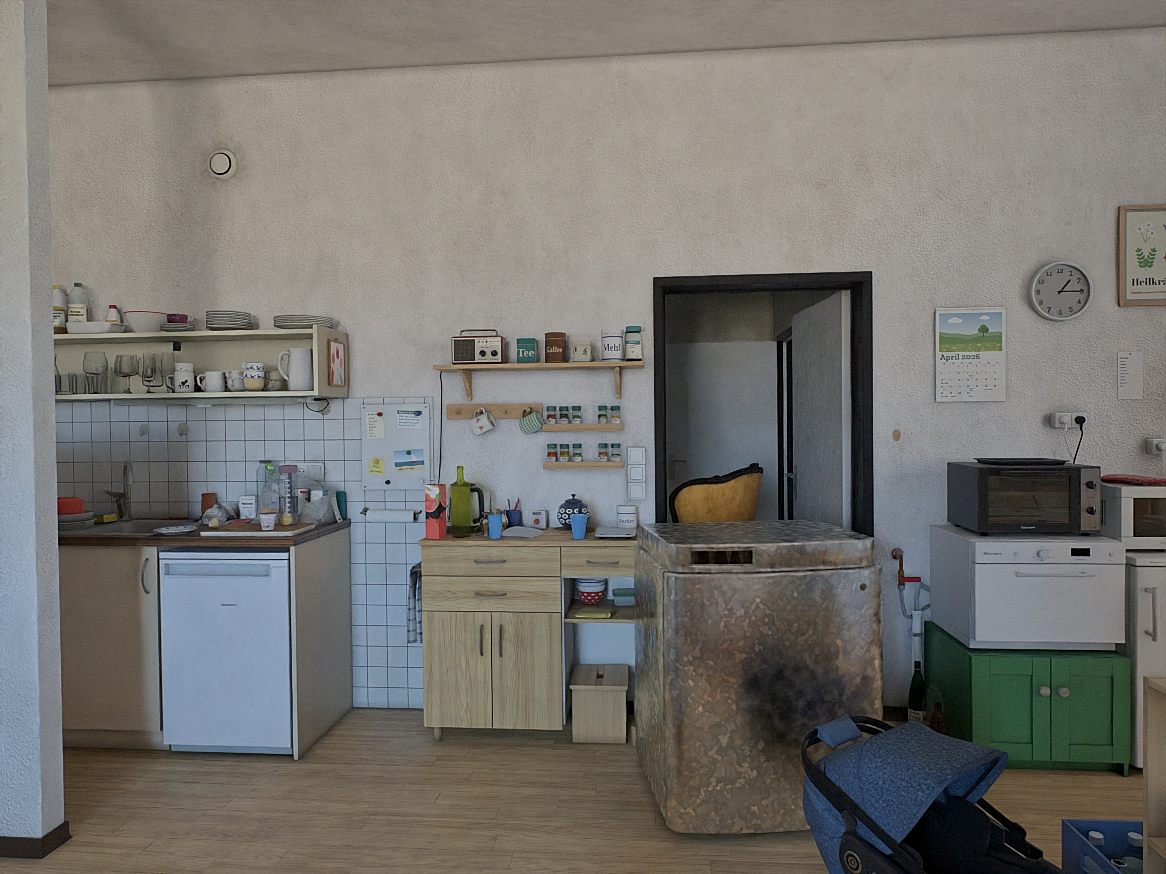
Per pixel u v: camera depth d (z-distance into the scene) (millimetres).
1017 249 3412
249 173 3724
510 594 3222
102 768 3083
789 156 3494
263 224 3722
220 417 3750
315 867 2378
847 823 1897
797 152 3490
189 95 3745
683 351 6135
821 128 3479
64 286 3820
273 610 3122
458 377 3648
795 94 3487
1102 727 2905
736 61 3508
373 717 3586
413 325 3664
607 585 3575
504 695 3232
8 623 2454
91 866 2397
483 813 2695
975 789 1998
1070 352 3399
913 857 1785
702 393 6122
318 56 3528
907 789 1791
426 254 3652
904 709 3480
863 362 3468
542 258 3603
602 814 2680
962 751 1874
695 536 2672
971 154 3423
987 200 3420
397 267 3666
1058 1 3128
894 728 2007
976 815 1969
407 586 3679
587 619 3215
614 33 3348
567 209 3588
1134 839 1945
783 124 3494
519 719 3227
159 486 3784
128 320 3572
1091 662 2898
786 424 6082
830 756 2021
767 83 3497
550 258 3599
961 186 3429
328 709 3432
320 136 3689
